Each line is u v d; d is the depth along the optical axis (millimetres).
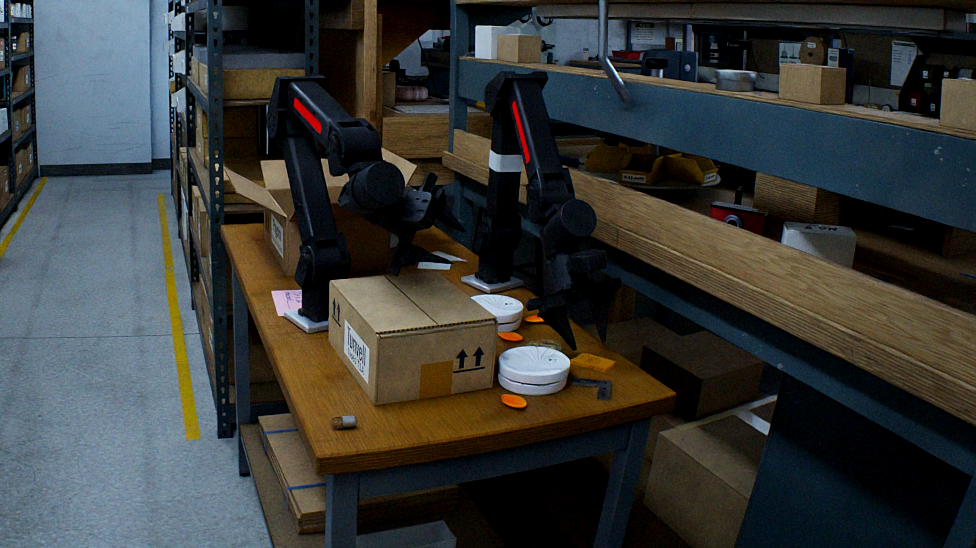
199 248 2917
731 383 1691
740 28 4957
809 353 880
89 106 6475
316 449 913
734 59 5047
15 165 5387
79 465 2091
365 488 943
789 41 4450
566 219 1141
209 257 2467
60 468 2064
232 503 1939
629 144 2049
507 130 1425
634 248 1280
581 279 1158
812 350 874
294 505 1581
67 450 2172
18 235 4600
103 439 2257
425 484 959
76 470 2062
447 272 1618
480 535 1504
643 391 1014
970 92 609
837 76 869
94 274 3907
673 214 1176
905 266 970
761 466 1124
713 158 1086
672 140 1193
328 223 1325
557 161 1264
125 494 1956
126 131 6561
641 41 7586
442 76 3742
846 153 806
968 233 981
